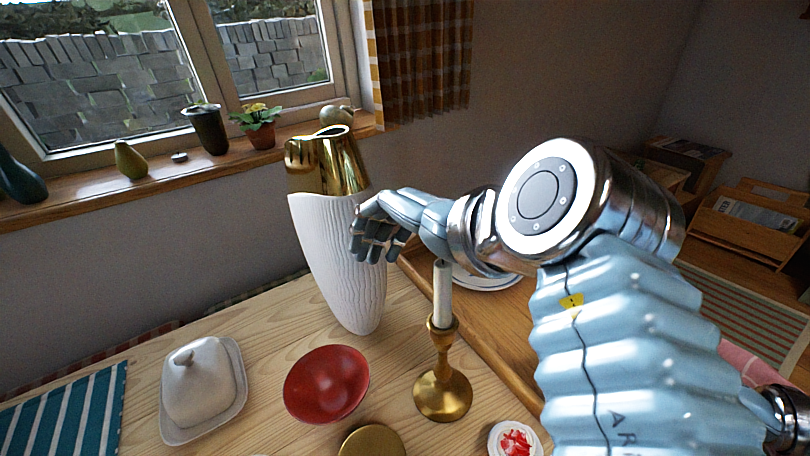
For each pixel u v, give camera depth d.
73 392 0.557
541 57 1.390
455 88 1.098
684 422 0.102
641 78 1.862
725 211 1.871
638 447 0.110
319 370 0.526
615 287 0.130
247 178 0.990
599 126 1.862
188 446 0.481
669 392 0.108
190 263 1.015
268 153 0.974
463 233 0.223
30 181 0.775
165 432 0.488
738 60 1.787
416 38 0.947
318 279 0.571
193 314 1.097
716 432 0.104
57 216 0.782
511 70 1.337
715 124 1.949
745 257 1.837
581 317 0.136
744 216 1.816
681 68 1.986
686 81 1.988
